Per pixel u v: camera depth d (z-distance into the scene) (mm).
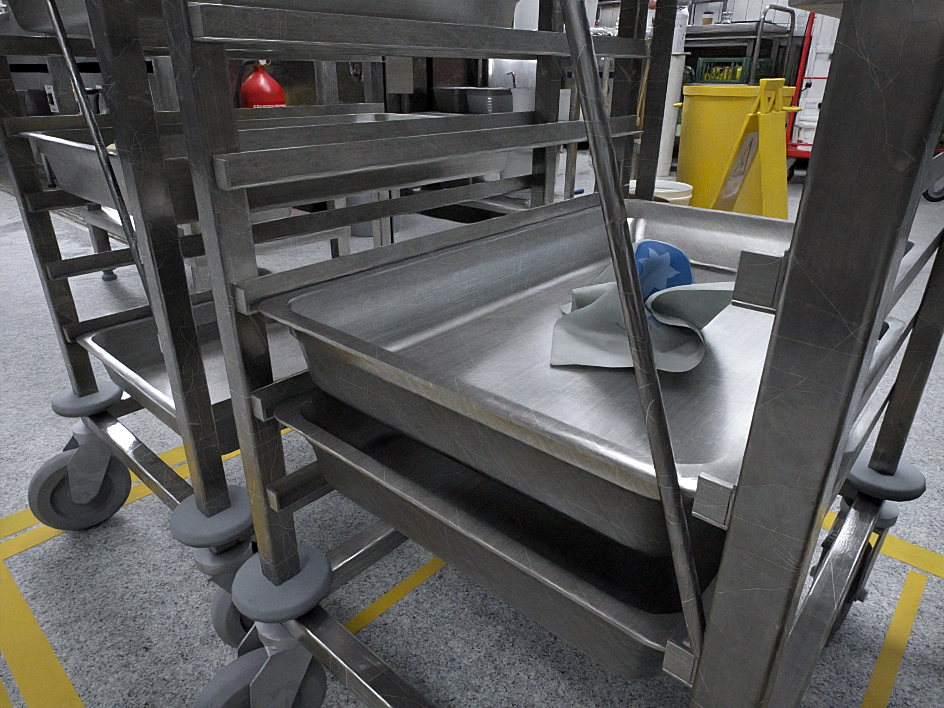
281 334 957
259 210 604
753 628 219
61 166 660
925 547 858
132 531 884
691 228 722
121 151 468
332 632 504
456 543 372
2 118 677
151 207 480
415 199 714
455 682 666
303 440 1104
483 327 549
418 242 529
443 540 381
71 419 1169
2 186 3556
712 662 236
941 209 3002
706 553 407
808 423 184
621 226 209
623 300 216
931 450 1079
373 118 1016
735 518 211
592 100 201
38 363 1393
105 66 441
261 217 1672
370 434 516
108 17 425
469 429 331
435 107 2856
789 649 490
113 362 716
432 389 333
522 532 425
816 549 854
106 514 890
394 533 619
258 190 592
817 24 3455
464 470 491
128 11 433
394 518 415
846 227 162
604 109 203
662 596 373
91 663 687
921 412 1200
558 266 667
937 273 584
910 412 634
